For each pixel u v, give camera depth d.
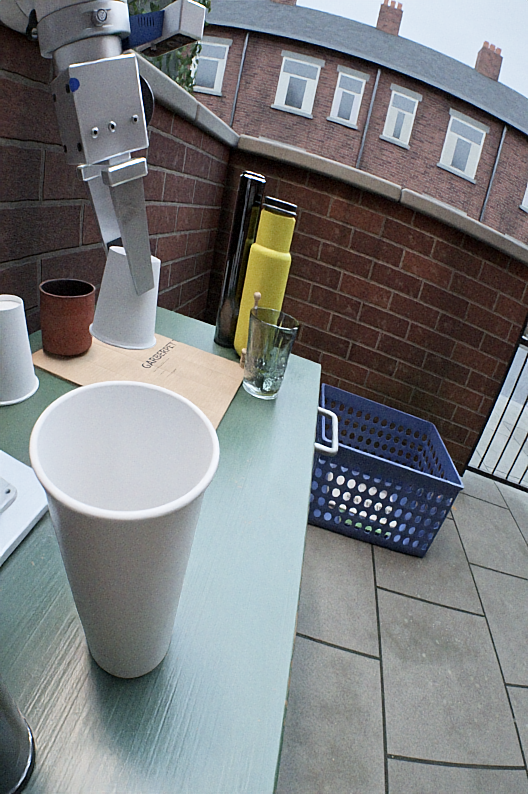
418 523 1.134
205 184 1.136
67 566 0.144
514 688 0.808
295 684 0.748
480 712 0.744
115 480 0.202
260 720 0.189
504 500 1.666
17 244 0.448
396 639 0.903
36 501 0.254
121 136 0.241
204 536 0.297
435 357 1.403
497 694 0.790
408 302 1.351
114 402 0.186
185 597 0.245
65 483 0.168
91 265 0.654
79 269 0.619
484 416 1.443
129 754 0.154
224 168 1.275
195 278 1.299
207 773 0.158
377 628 0.922
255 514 0.335
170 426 0.196
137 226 0.277
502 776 0.603
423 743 0.671
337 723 0.689
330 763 0.615
